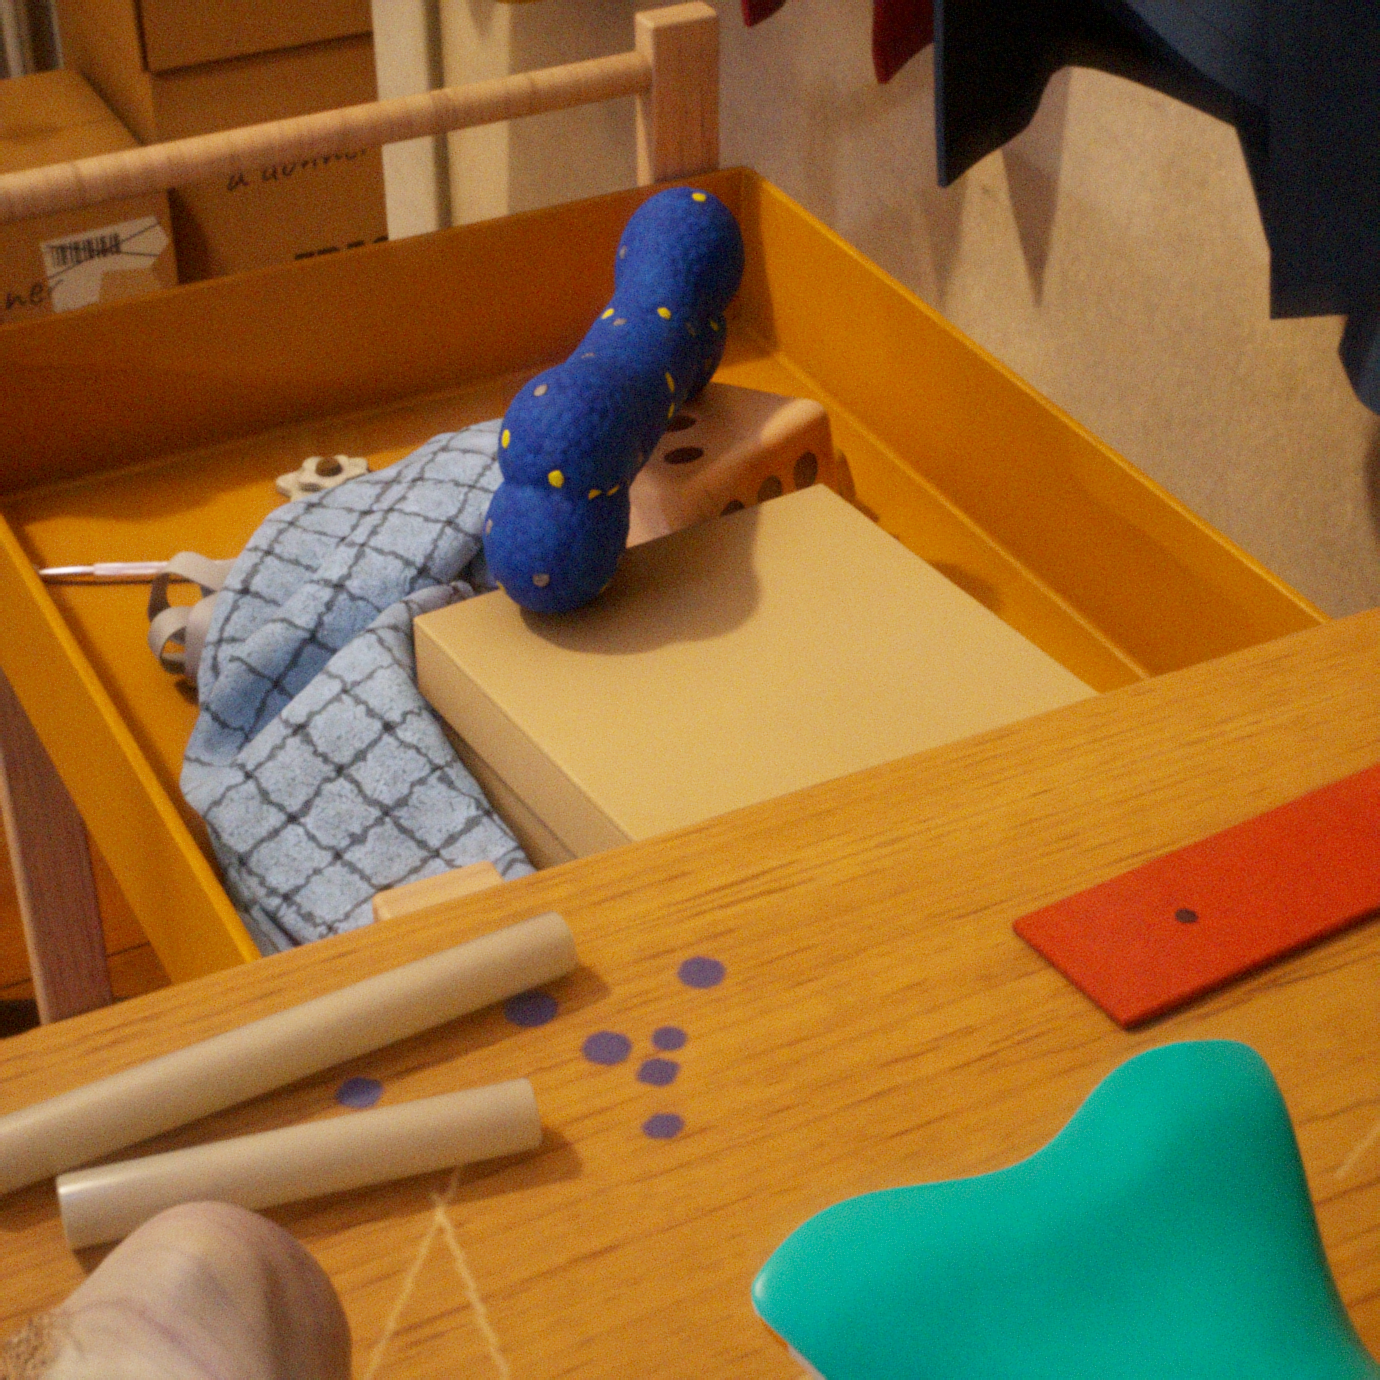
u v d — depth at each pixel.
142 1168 0.395
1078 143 1.088
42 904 1.051
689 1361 0.379
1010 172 1.139
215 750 0.788
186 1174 0.395
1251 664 0.520
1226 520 1.064
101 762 0.755
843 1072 0.427
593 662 0.737
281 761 0.752
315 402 0.988
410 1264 0.394
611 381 0.742
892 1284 0.324
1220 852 0.468
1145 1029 0.435
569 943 0.440
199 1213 0.329
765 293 1.033
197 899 0.684
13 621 0.827
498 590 0.766
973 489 0.929
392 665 0.772
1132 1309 0.326
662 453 0.820
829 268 0.981
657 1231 0.399
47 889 1.048
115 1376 0.315
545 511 0.728
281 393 0.980
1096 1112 0.346
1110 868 0.469
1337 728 0.502
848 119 1.252
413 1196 0.405
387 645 0.780
